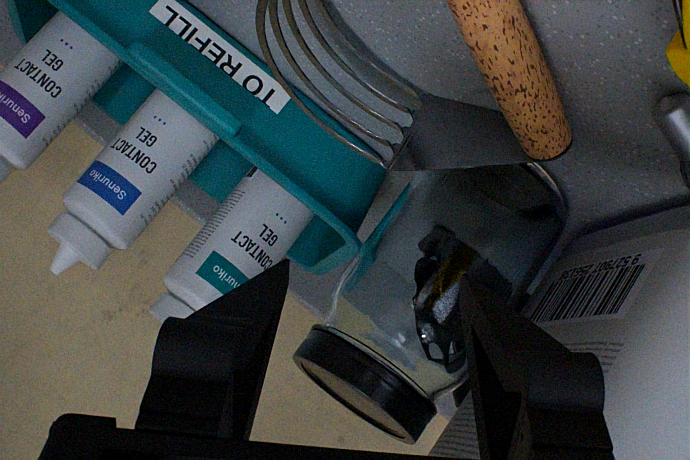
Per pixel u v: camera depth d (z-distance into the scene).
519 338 0.233
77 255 0.529
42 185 0.662
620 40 0.317
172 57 0.509
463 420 0.405
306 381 0.693
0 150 0.515
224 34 0.526
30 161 0.533
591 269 0.397
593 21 0.318
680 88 0.318
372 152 0.536
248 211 0.545
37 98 0.519
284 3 0.389
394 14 0.399
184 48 0.513
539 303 0.425
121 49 0.493
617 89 0.342
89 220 0.520
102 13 0.503
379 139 0.425
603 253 0.398
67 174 0.668
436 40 0.395
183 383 0.204
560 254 0.453
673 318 0.320
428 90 0.437
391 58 0.434
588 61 0.339
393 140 0.511
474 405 0.254
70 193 0.525
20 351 0.637
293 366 0.692
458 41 0.385
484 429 0.242
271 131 0.516
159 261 0.677
